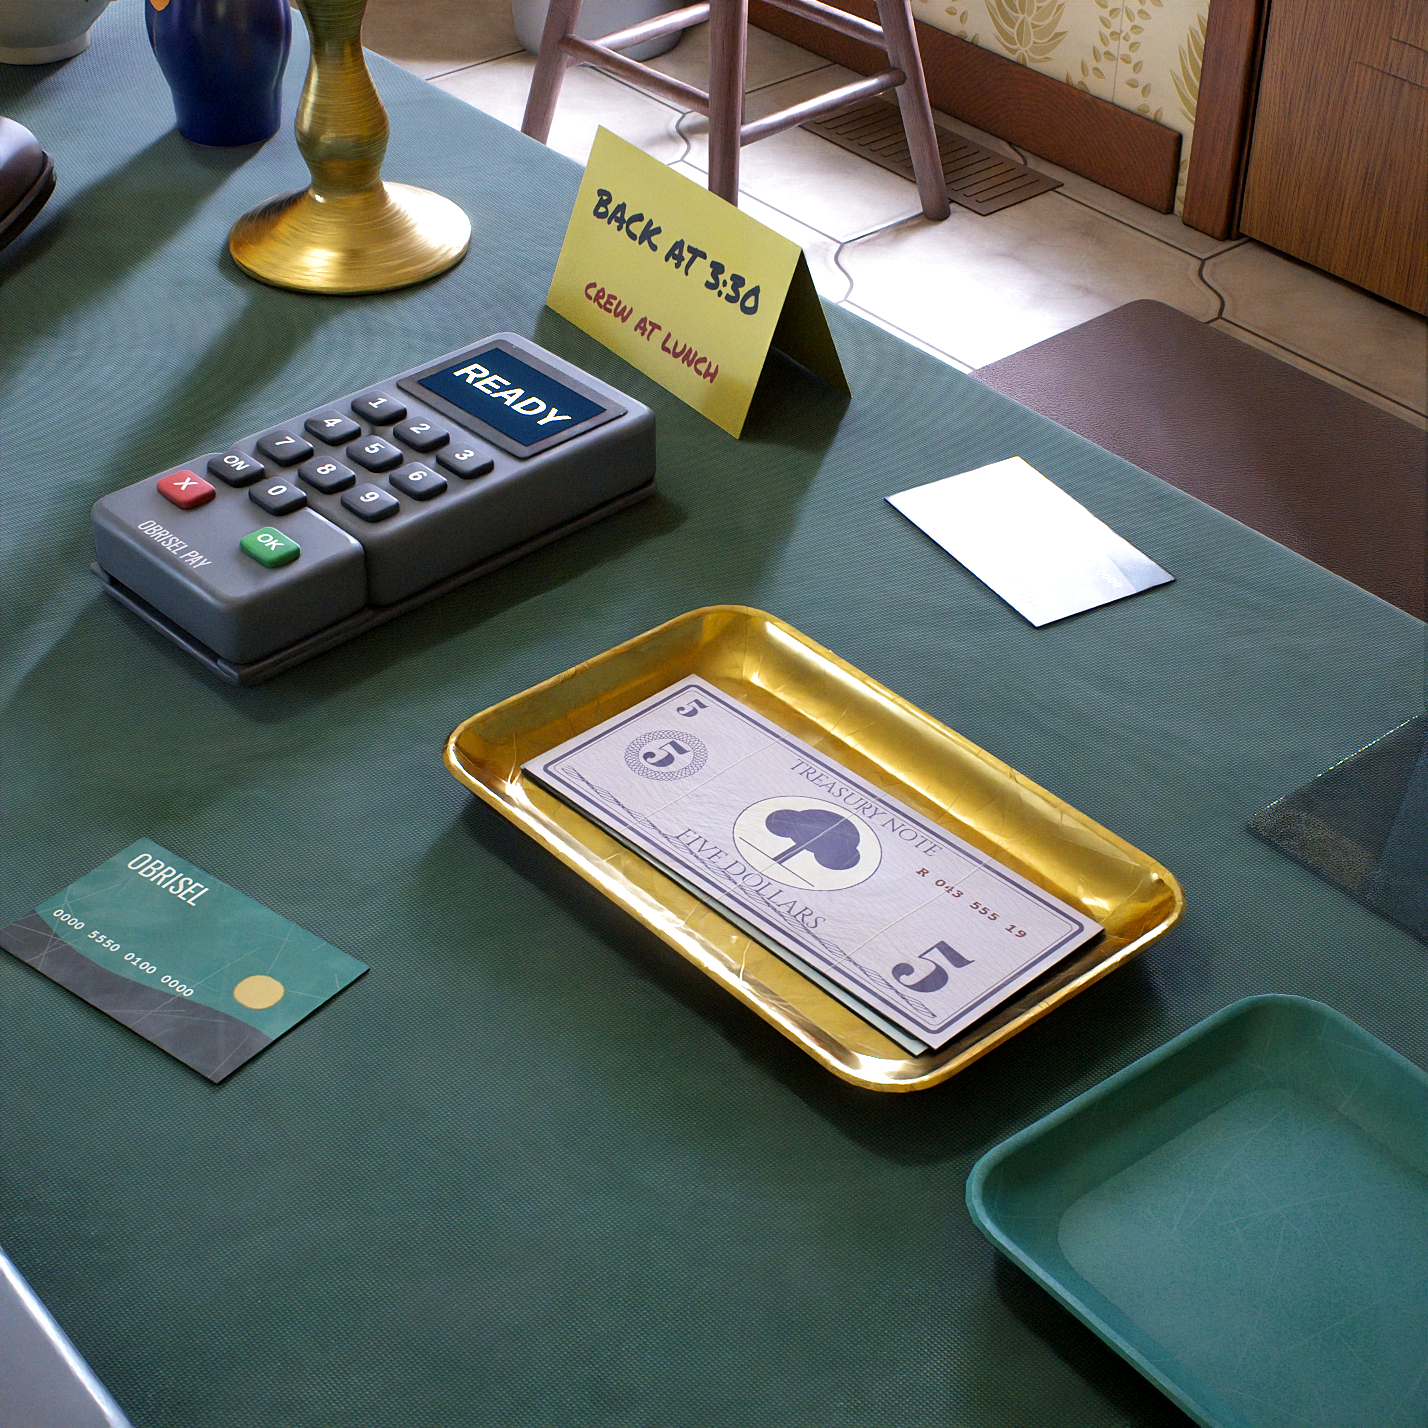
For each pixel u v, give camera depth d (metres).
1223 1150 0.625
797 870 0.704
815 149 2.837
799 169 2.796
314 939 0.687
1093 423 2.360
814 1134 0.634
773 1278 0.597
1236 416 2.373
